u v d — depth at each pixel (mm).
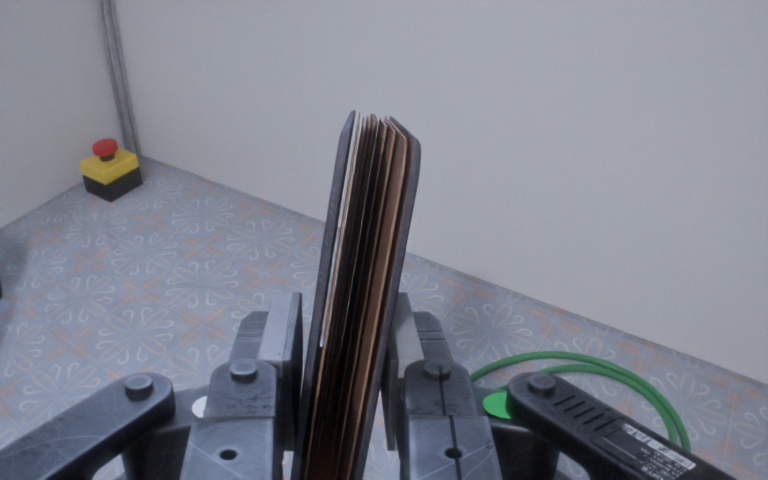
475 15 585
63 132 882
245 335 134
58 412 565
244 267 767
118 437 90
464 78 628
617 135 569
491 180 674
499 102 620
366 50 674
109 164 879
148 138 983
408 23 629
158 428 99
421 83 659
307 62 727
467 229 726
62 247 796
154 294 720
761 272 549
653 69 517
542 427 99
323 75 724
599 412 99
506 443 105
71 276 744
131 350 642
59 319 677
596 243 641
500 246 712
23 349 634
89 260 773
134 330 668
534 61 577
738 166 515
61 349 637
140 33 864
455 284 746
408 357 119
